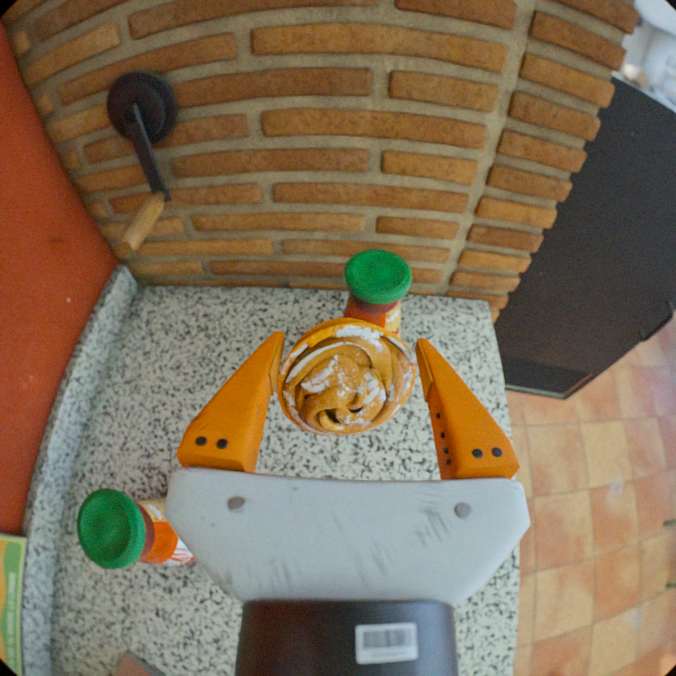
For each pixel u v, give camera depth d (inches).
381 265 12.36
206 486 3.60
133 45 7.59
